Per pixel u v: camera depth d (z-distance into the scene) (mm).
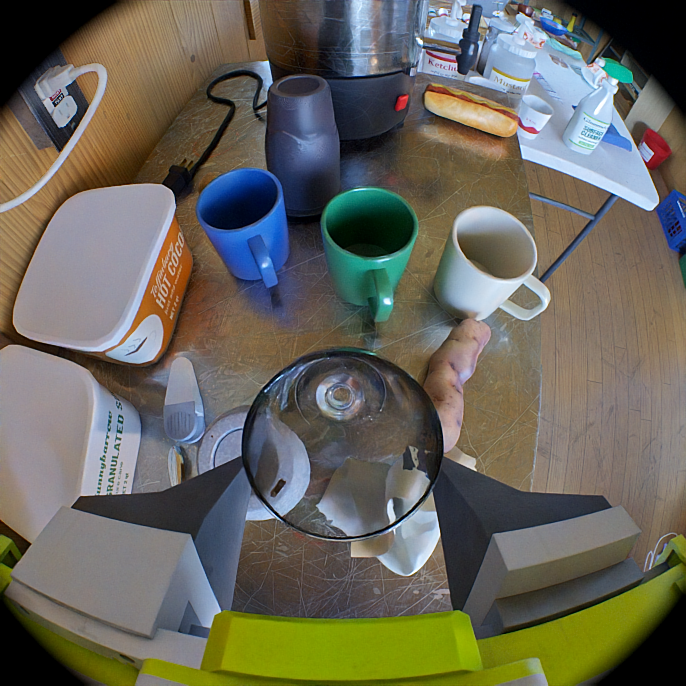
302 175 346
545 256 1434
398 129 464
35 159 262
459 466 113
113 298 273
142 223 295
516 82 631
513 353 366
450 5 901
